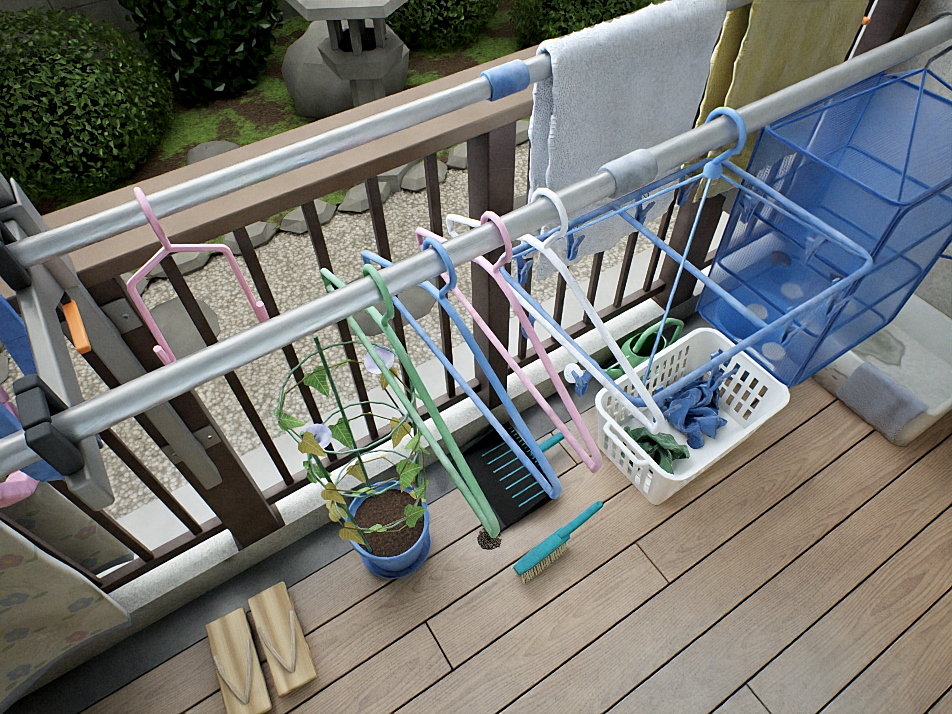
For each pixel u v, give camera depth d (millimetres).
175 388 500
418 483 1332
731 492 1688
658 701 1387
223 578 1548
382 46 2685
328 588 1548
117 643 1479
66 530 1337
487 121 1024
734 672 1420
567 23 3594
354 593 1540
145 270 692
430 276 580
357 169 947
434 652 1455
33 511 1257
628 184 648
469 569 1572
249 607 1524
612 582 1547
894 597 1515
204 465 1115
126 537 1312
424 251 580
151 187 919
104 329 822
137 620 1460
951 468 1721
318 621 1501
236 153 967
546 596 1529
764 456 1752
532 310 768
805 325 825
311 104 3418
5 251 563
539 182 978
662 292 1943
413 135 990
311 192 929
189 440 1051
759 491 1688
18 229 652
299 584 1555
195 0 3254
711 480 1710
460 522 1648
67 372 555
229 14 3353
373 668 1436
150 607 1454
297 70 3365
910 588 1527
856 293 855
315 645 1469
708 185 753
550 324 754
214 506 1330
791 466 1732
